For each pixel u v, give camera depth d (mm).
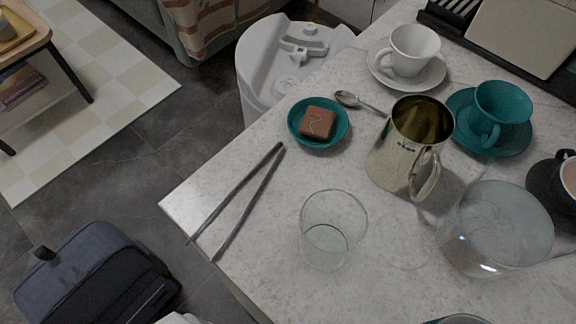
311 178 501
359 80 591
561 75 541
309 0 1958
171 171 1510
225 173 505
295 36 977
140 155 1551
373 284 429
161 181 1487
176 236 1369
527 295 421
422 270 437
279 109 562
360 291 425
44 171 1506
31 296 828
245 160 516
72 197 1452
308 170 507
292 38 981
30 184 1476
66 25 1968
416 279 432
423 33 569
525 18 524
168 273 1246
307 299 421
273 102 897
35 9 2041
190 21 1357
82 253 878
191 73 1788
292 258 445
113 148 1569
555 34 510
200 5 1398
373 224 467
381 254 447
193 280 1287
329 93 577
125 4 1713
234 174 505
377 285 429
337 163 513
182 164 1527
